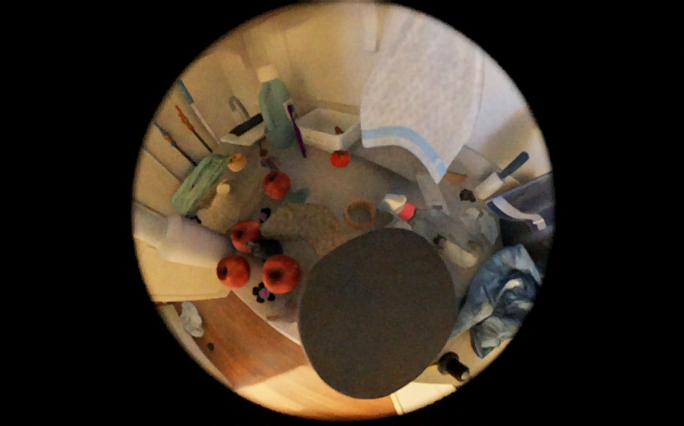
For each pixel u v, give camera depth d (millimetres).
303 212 287
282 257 200
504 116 168
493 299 134
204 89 333
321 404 428
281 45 245
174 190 414
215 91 393
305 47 248
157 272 274
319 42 227
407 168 314
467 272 219
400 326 109
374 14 109
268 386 477
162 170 316
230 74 376
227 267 179
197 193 306
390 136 172
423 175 352
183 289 434
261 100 246
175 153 357
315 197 314
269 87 251
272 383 502
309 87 388
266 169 342
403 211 209
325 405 424
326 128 464
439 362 127
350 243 159
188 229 132
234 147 434
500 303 143
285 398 431
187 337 507
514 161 179
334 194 318
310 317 101
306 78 356
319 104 428
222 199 274
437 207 300
